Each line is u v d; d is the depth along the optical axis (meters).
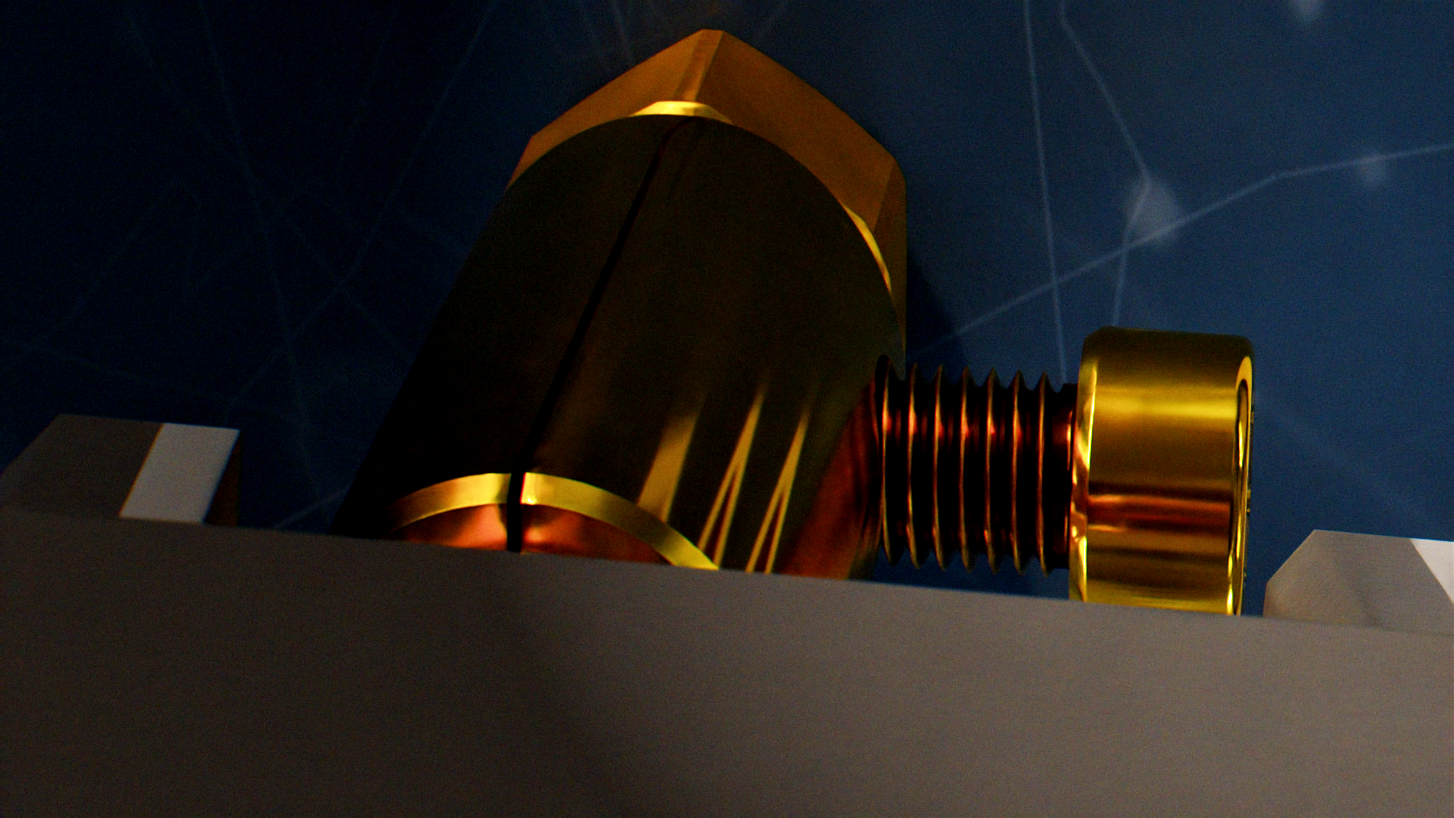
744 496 0.177
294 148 0.220
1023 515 0.200
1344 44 0.218
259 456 0.224
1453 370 0.223
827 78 0.219
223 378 0.223
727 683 0.105
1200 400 0.198
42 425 0.224
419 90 0.219
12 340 0.222
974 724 0.105
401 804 0.096
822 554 0.183
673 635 0.107
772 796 0.100
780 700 0.105
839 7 0.217
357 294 0.222
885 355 0.204
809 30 0.218
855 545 0.190
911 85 0.219
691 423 0.178
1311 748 0.107
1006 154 0.220
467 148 0.220
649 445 0.175
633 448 0.174
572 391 0.177
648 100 0.210
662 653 0.106
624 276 0.188
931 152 0.220
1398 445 0.224
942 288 0.222
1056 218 0.221
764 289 0.193
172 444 0.166
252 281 0.222
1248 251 0.221
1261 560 0.226
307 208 0.220
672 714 0.103
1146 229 0.221
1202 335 0.202
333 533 0.174
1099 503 0.197
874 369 0.200
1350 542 0.177
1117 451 0.197
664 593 0.110
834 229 0.203
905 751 0.103
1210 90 0.219
